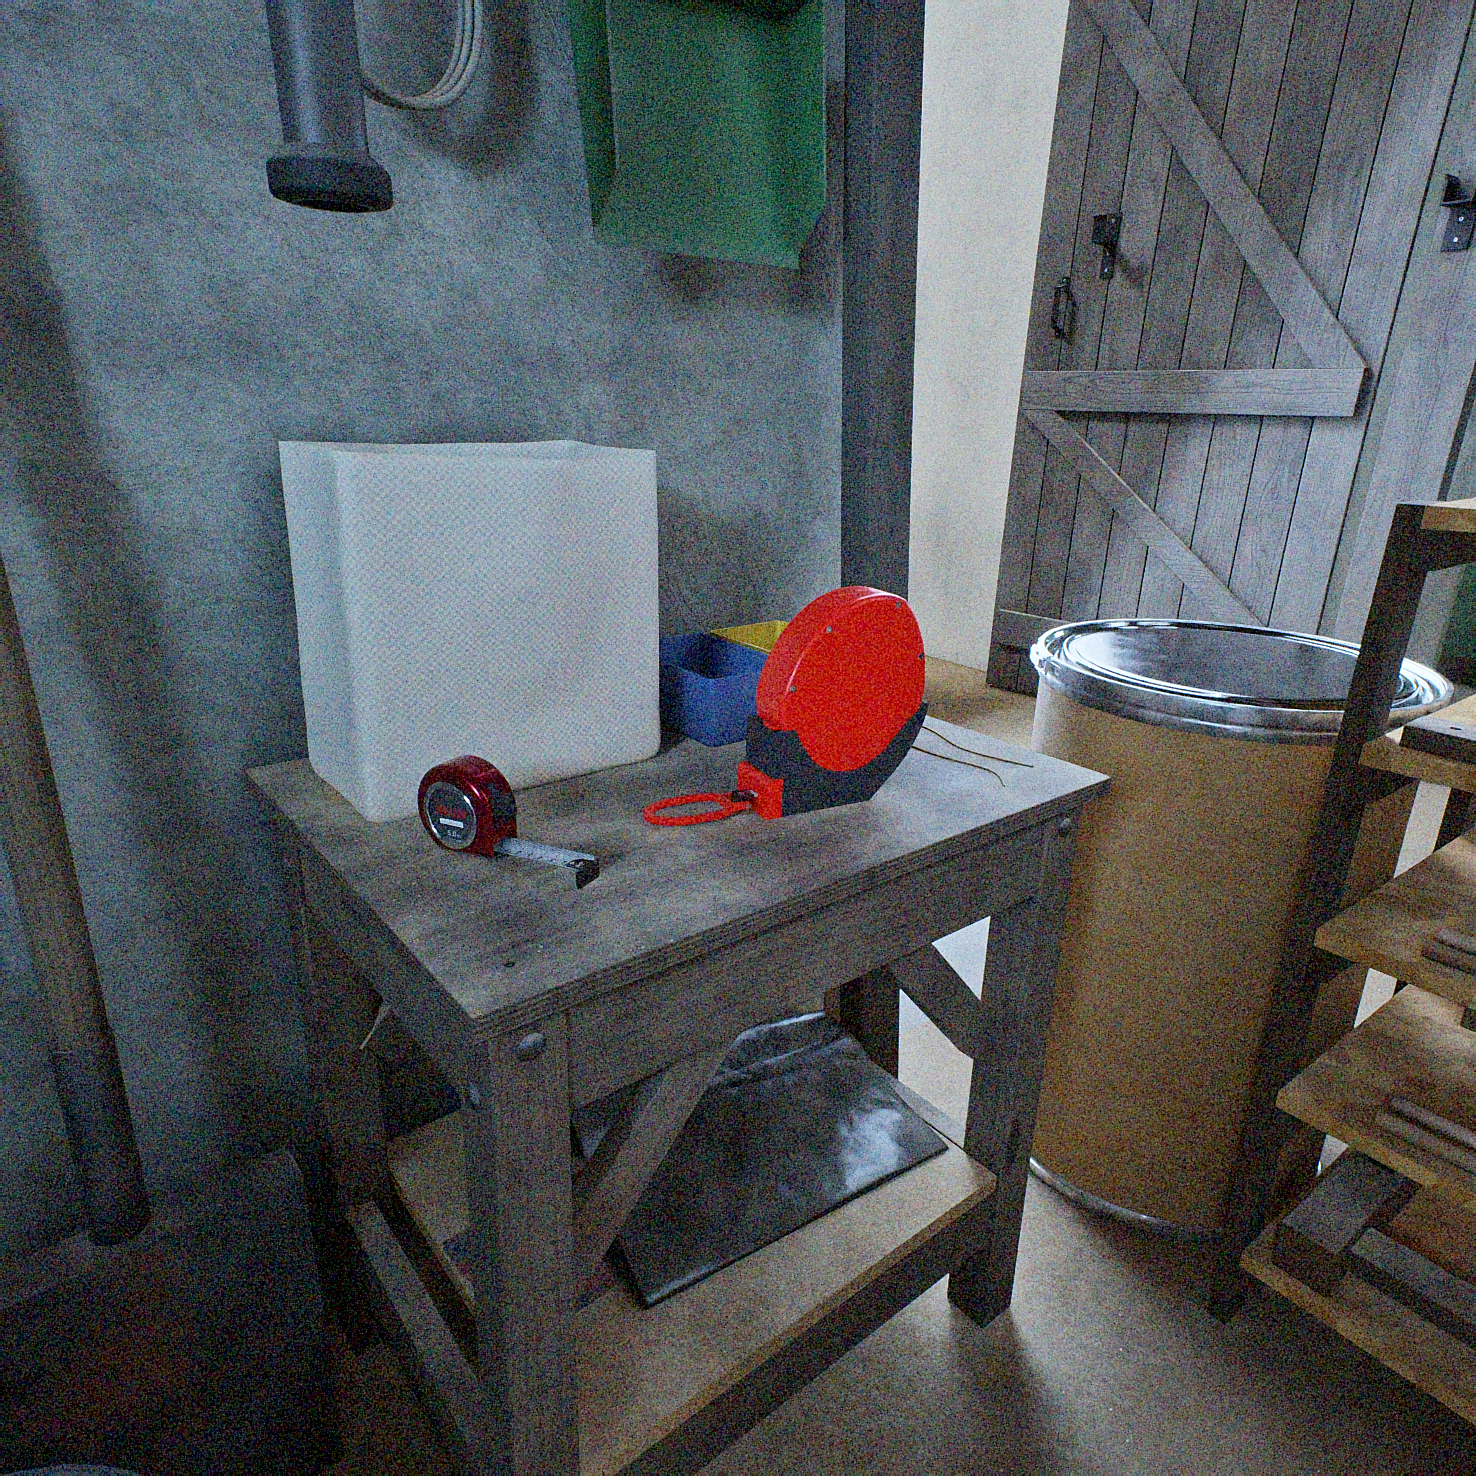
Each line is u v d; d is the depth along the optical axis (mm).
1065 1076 1221
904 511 1103
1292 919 1058
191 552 795
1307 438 2591
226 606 821
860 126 983
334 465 675
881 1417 982
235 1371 855
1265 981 1083
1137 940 1113
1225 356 2684
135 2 690
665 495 1055
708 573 1119
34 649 750
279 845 877
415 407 871
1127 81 2717
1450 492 2457
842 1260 906
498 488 724
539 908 642
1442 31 2261
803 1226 937
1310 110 2450
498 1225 607
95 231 707
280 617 849
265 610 840
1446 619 2701
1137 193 2754
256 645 843
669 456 1045
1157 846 1073
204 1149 939
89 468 741
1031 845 877
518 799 810
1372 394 2476
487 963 580
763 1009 709
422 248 840
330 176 496
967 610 3622
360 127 509
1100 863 1123
